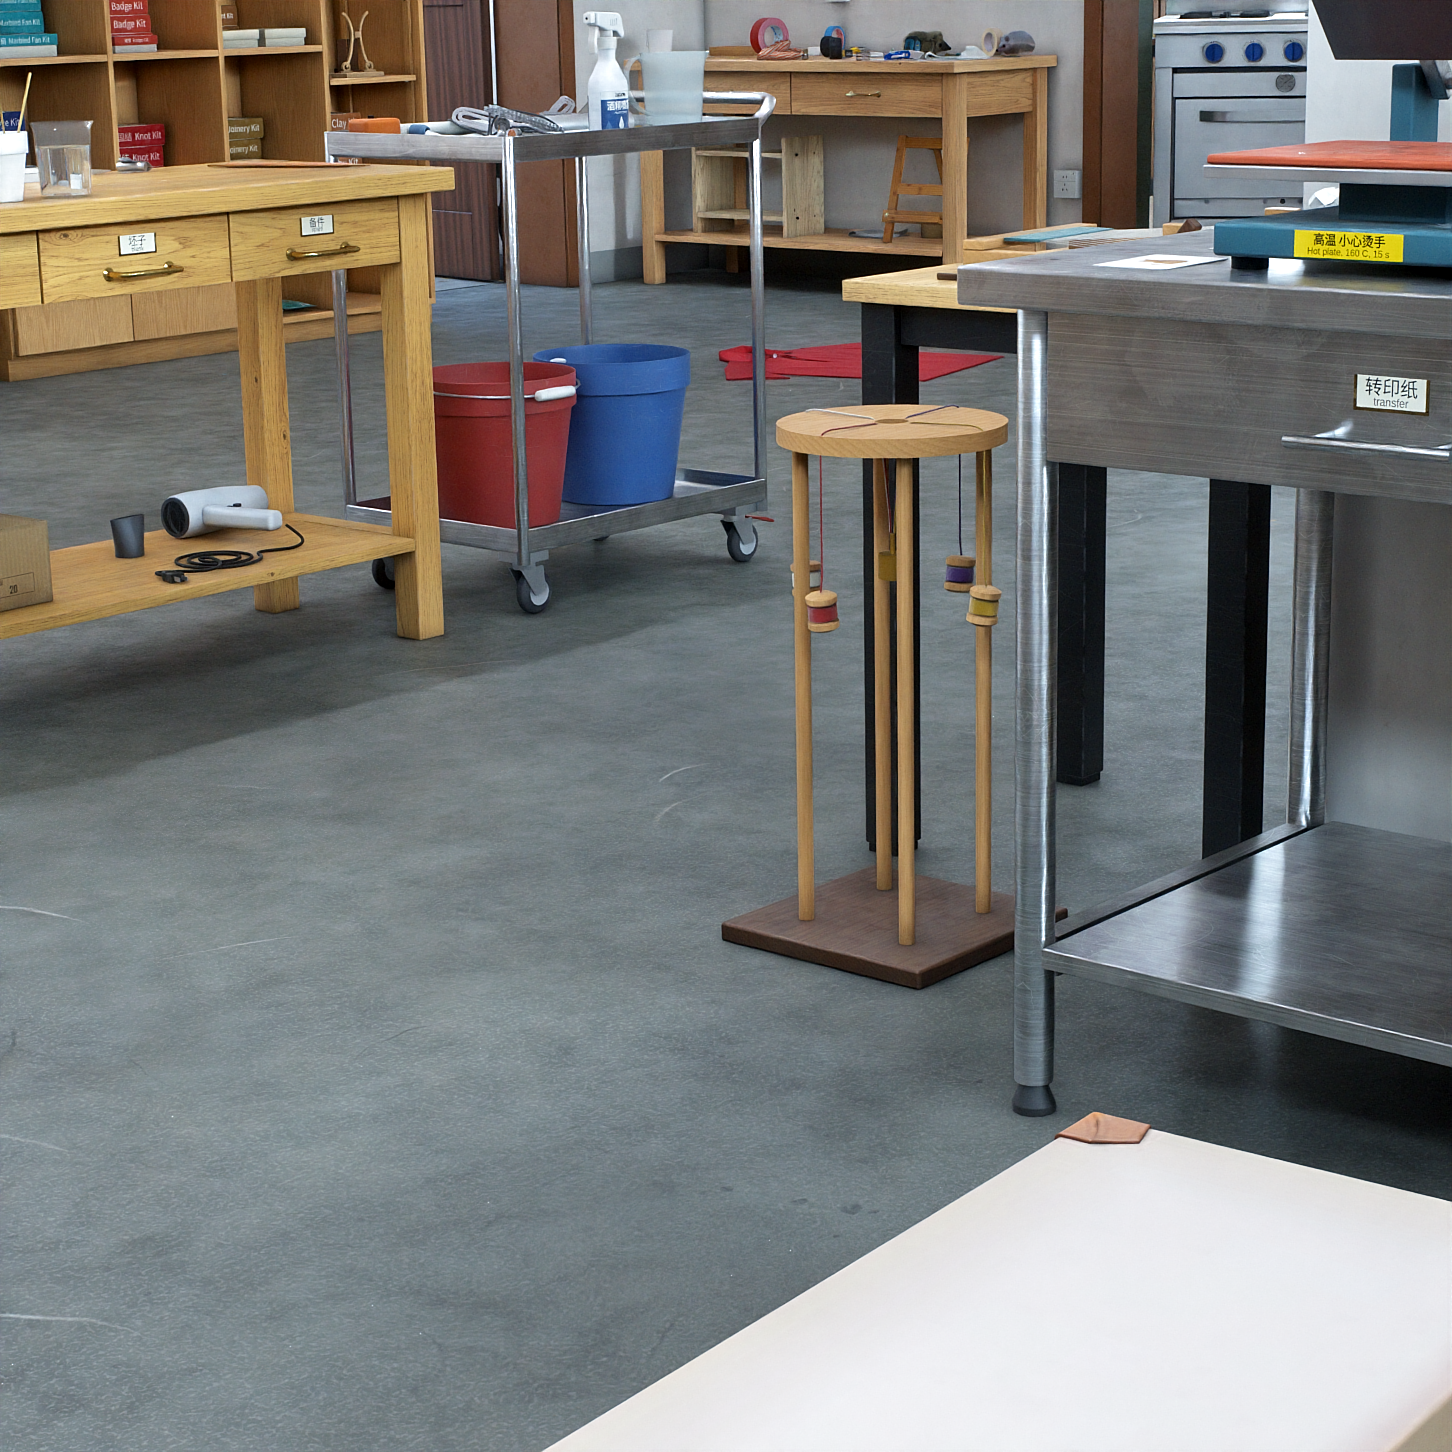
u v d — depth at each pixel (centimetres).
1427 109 270.2
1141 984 269.0
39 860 369.5
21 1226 260.9
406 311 473.4
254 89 899.5
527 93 1018.4
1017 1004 279.1
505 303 979.0
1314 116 302.1
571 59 1008.8
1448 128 292.7
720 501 531.7
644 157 1020.1
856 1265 201.1
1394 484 242.2
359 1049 302.1
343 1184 268.5
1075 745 391.2
